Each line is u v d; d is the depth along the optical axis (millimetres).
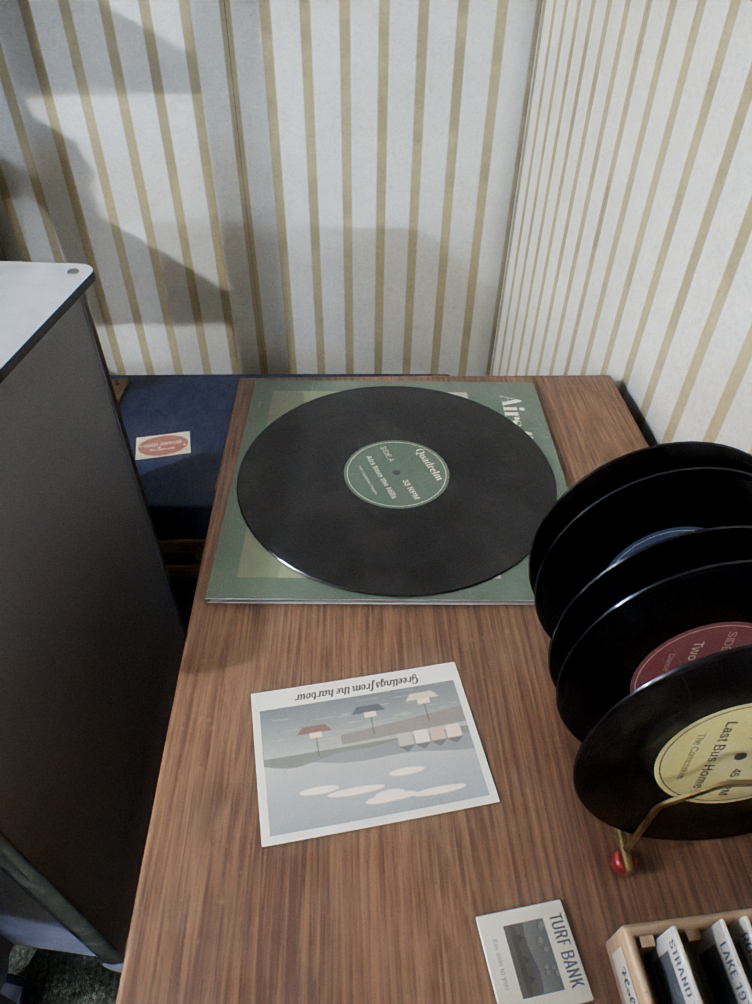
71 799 727
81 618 727
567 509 426
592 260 882
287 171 1233
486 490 617
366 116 1175
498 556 556
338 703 463
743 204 537
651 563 359
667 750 338
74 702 722
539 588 433
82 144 1185
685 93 622
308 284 1387
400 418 698
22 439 593
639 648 363
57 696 685
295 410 707
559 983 340
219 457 1166
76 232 1292
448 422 694
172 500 1084
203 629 508
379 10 1066
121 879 877
